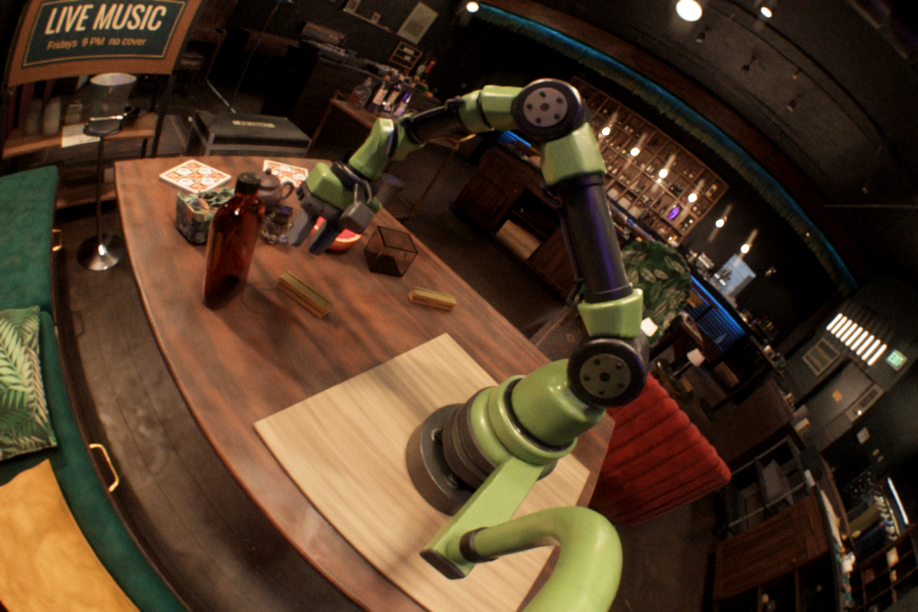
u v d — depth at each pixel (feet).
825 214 10.442
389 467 1.307
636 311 0.920
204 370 1.164
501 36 20.397
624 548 4.300
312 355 1.568
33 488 0.473
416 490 1.283
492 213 10.619
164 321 1.176
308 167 3.019
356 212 1.068
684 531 5.243
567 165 0.886
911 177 3.147
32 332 0.962
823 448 7.061
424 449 1.306
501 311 8.114
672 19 8.187
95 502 0.847
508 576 1.118
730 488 6.574
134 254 1.260
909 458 3.982
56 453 0.816
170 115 6.480
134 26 1.750
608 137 22.937
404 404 1.613
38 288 1.230
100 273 2.939
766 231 18.920
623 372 0.913
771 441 6.413
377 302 2.135
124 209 1.365
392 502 1.185
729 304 14.789
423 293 2.332
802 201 11.074
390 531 1.079
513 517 1.393
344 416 1.382
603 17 11.899
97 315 2.618
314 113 8.944
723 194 20.087
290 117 8.422
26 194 1.348
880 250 7.482
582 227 0.939
